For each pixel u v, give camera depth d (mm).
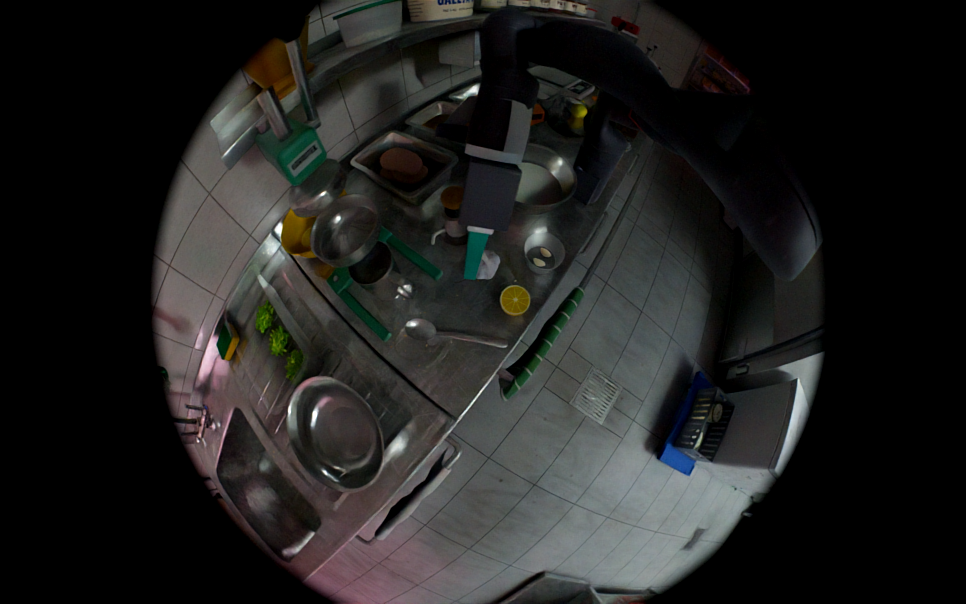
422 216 571
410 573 850
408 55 465
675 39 924
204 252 300
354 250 300
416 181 571
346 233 317
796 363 548
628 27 705
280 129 136
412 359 472
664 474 1129
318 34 208
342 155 576
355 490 313
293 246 493
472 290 520
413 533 992
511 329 499
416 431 430
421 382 459
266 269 516
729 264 1683
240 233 399
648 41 1187
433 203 584
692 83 2847
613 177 650
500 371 487
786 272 65
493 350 485
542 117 531
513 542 1002
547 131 700
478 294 518
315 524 486
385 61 430
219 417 360
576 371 1357
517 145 262
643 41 1229
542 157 581
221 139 159
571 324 1440
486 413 1271
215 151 203
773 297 921
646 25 997
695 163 109
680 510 997
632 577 777
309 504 518
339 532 322
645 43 1238
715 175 92
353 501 363
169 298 208
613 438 1233
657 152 2080
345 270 501
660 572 738
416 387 481
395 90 547
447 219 464
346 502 359
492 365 476
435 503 1083
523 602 717
